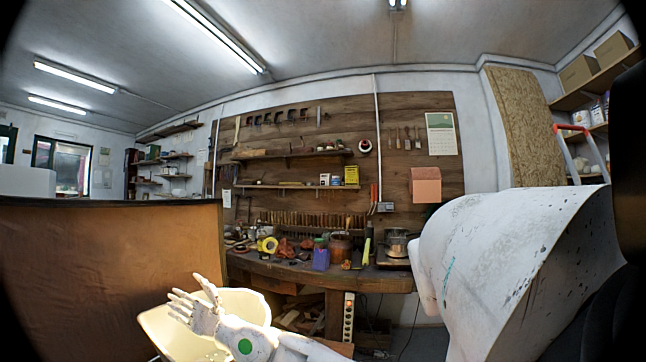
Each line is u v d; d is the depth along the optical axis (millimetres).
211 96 2174
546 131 871
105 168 2533
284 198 1831
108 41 744
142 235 396
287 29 1199
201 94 2079
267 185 1759
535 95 945
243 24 1090
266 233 1478
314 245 1430
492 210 66
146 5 640
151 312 290
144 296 347
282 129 1914
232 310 498
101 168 2431
